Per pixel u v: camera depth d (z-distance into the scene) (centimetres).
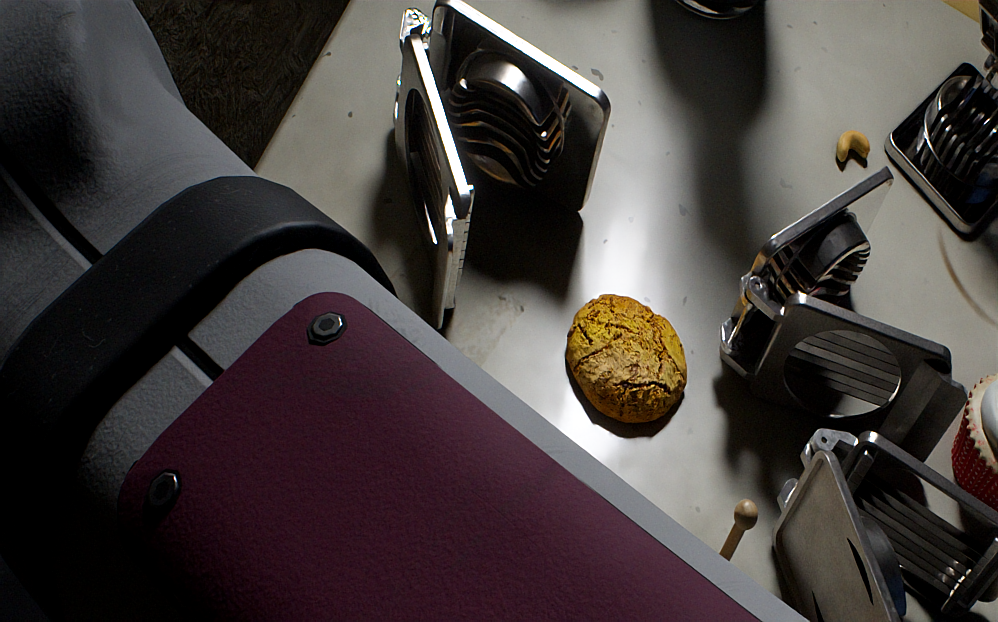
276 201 16.0
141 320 14.7
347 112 82.7
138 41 19.4
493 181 82.4
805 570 76.9
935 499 84.1
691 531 77.6
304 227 15.7
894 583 71.3
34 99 16.4
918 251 92.4
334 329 14.4
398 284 78.6
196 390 14.4
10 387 14.8
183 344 14.8
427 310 78.5
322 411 13.8
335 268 15.5
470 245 81.3
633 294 83.5
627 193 86.7
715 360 83.2
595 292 82.7
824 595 75.4
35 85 16.4
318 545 12.8
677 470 79.1
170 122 17.4
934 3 103.8
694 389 81.9
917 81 99.5
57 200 16.2
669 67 92.4
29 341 14.9
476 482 12.9
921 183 94.4
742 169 90.5
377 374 13.9
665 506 77.8
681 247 86.2
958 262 93.1
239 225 15.4
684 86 92.1
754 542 78.6
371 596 12.4
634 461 78.5
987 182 95.5
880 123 96.4
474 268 80.7
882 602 69.4
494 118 80.7
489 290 80.4
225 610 12.8
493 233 82.2
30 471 14.3
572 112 78.8
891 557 71.7
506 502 12.7
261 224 15.5
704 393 82.0
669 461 79.2
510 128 80.8
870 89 97.6
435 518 12.8
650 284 84.2
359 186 80.7
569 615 11.9
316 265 15.5
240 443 13.7
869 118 96.3
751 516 65.8
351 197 80.2
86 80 16.5
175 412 14.3
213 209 15.6
